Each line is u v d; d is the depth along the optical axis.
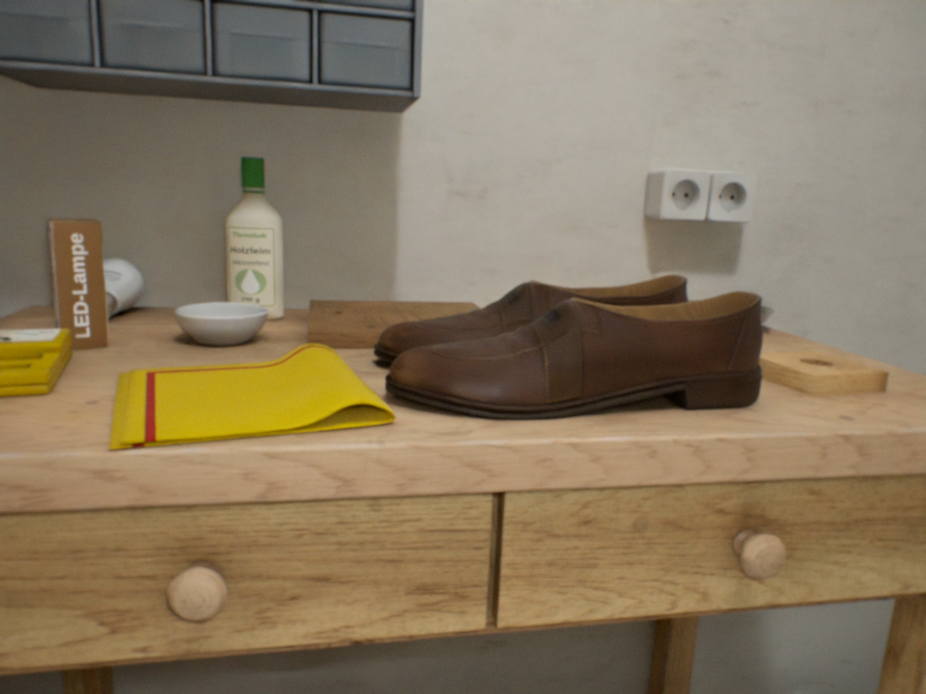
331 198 0.875
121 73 0.657
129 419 0.438
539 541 0.504
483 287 0.939
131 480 0.407
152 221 0.840
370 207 0.887
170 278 0.858
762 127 0.969
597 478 0.468
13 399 0.485
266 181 0.856
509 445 0.450
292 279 0.887
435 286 0.926
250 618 0.473
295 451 0.423
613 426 0.487
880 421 0.528
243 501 0.423
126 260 0.816
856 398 0.590
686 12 0.913
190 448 0.412
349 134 0.863
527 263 0.944
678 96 0.935
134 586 0.452
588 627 1.091
